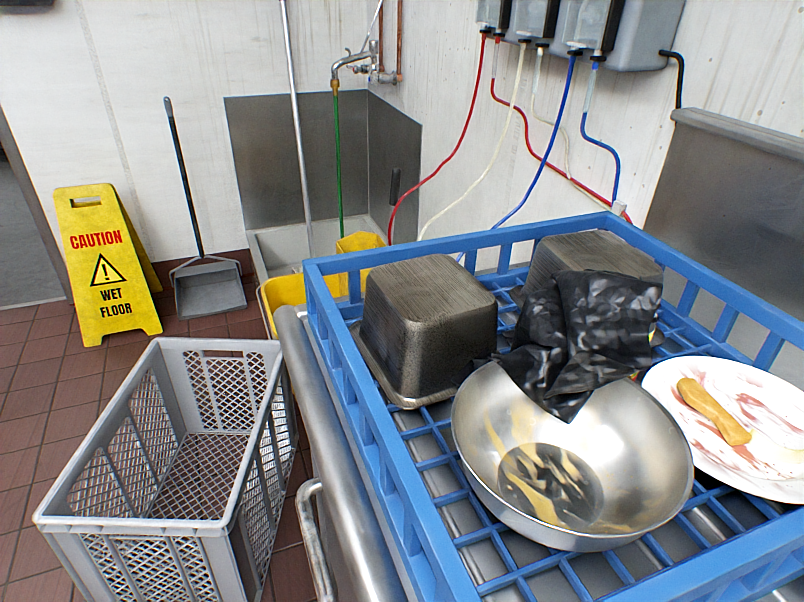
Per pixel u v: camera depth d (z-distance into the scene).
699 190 0.794
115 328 2.077
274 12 1.993
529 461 0.500
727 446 0.514
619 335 0.461
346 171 2.449
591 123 1.025
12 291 2.391
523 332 0.549
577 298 0.503
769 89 0.697
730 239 0.761
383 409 0.442
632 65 0.807
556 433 0.521
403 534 0.428
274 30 2.026
